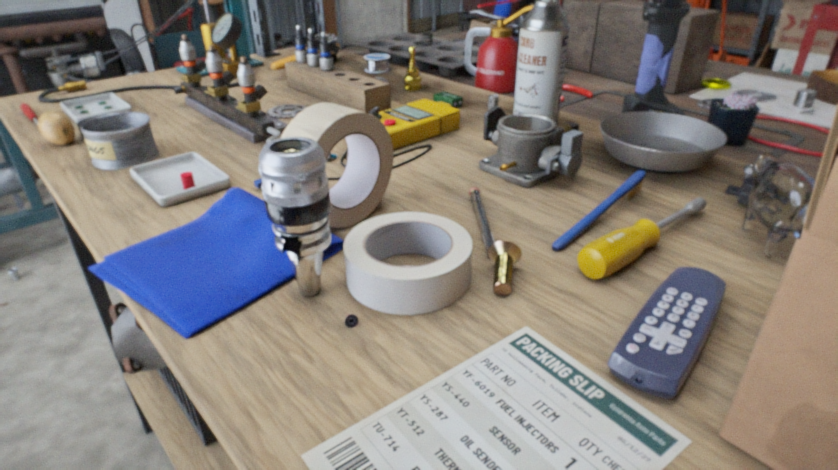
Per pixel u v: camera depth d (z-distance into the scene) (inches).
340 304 18.44
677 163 25.58
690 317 16.23
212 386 15.33
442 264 17.86
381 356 16.26
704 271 18.30
